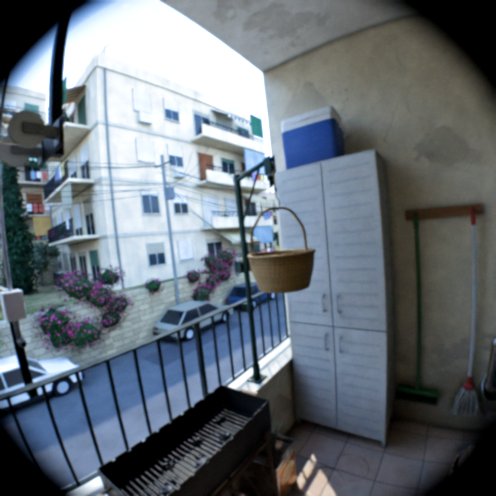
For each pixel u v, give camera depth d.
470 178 1.394
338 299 1.601
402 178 1.621
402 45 1.484
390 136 1.628
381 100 1.625
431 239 1.563
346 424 1.647
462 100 1.347
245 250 1.549
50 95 0.596
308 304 1.724
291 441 1.386
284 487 1.246
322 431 1.779
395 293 1.726
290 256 1.030
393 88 1.569
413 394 1.655
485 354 1.423
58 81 0.600
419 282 1.578
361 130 1.729
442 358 1.581
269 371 1.699
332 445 1.631
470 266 1.447
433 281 1.580
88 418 0.858
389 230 1.678
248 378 1.637
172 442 0.938
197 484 0.698
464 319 1.489
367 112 1.689
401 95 1.549
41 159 0.638
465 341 1.493
